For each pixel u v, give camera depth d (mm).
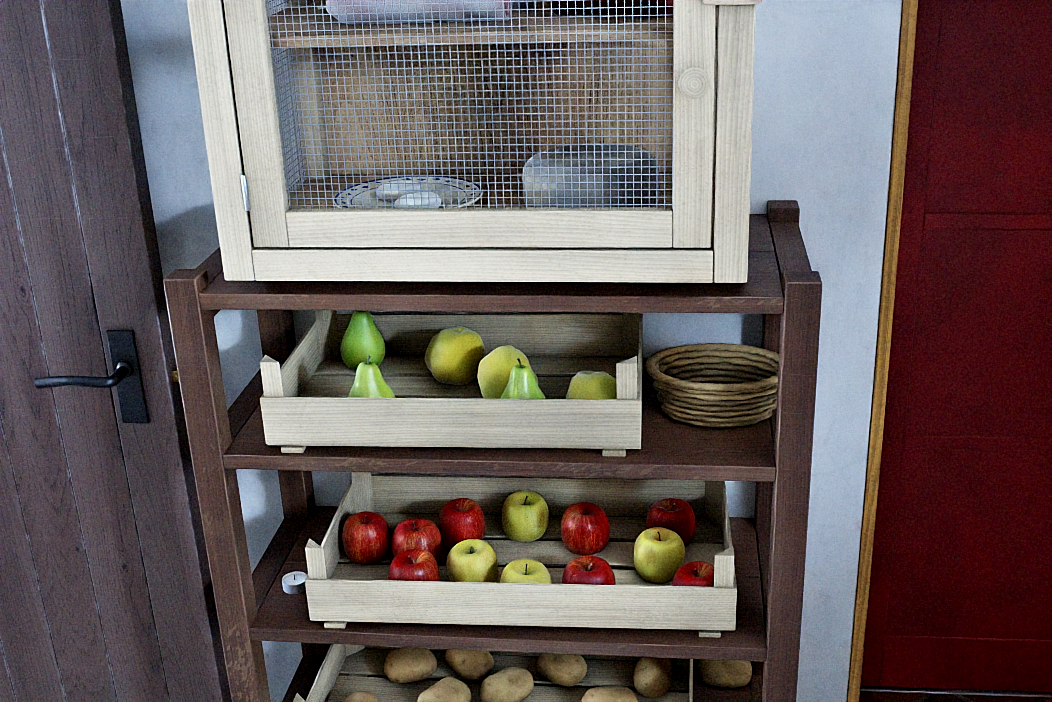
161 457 1867
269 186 1470
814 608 2057
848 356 1874
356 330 1829
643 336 1900
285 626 1761
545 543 1920
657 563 1785
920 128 2169
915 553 2509
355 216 1473
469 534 1888
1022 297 2273
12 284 1781
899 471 2436
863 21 1680
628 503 1977
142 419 1839
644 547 1792
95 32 1619
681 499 1901
